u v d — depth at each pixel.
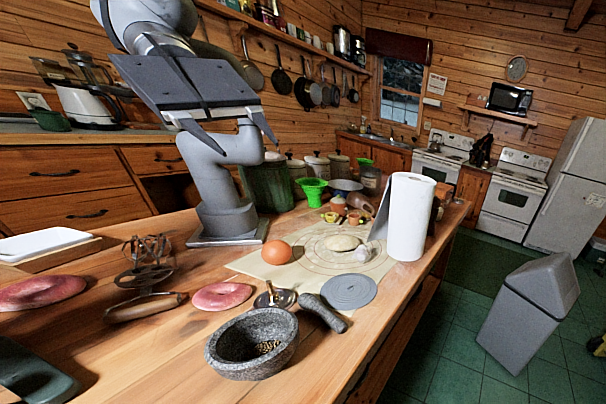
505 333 1.378
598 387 1.507
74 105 1.115
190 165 0.543
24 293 0.399
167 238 0.613
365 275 0.650
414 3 2.813
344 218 0.933
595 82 2.658
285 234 0.747
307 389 0.379
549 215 2.855
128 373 0.346
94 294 0.439
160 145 1.372
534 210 2.957
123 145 1.242
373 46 3.099
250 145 0.587
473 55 2.886
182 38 0.339
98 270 0.485
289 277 0.586
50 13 1.186
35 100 1.127
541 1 2.415
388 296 0.606
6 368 0.304
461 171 2.997
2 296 0.381
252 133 0.583
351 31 2.985
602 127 2.268
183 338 0.406
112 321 0.391
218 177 0.579
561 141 3.046
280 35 2.038
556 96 2.831
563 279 1.133
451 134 3.344
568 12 2.440
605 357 1.751
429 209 0.693
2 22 1.091
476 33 2.771
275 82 2.279
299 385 0.382
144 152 1.309
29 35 1.157
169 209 1.875
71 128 1.129
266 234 0.725
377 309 0.560
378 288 0.624
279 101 2.422
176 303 0.444
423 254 0.827
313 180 0.957
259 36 2.050
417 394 1.224
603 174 2.461
